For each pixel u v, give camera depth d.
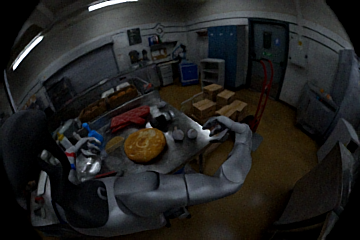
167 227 0.721
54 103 1.716
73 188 0.087
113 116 0.733
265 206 0.683
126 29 2.312
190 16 2.871
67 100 2.058
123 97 0.859
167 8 2.551
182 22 3.193
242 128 0.318
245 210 0.735
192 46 3.752
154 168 0.420
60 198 0.053
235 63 2.265
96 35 1.838
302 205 0.272
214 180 0.178
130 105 0.789
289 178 0.801
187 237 0.619
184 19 3.156
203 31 2.722
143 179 0.163
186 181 0.169
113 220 0.095
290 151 1.087
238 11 1.629
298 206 0.312
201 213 0.822
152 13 2.425
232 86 2.707
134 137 0.523
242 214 0.710
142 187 0.142
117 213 0.106
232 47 2.073
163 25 2.905
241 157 0.223
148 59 3.026
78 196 0.086
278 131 1.448
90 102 2.166
